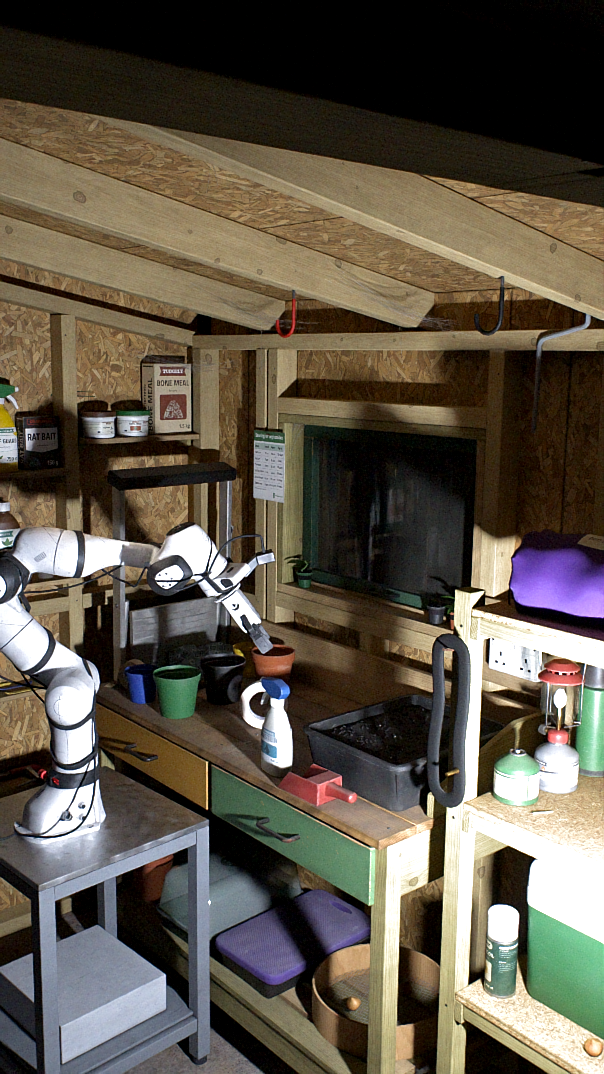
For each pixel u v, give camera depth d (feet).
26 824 8.031
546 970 6.709
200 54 0.968
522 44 1.260
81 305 10.082
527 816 6.461
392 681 9.039
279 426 10.002
